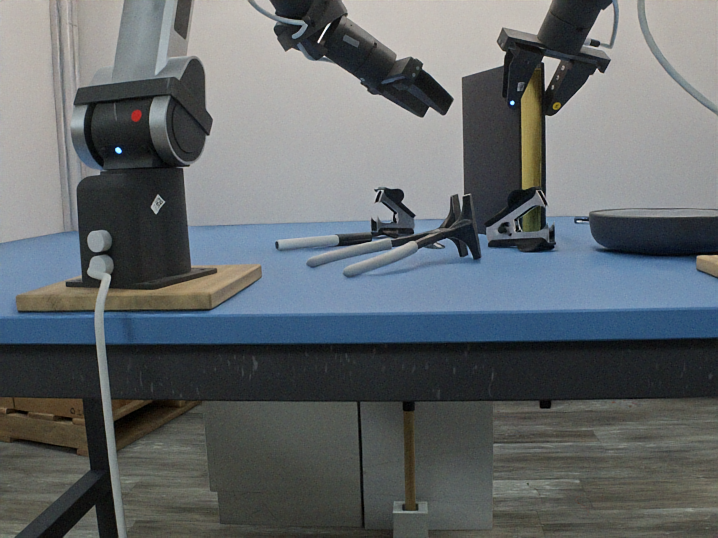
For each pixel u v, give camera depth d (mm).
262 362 490
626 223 703
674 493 1714
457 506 1588
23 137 1251
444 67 1317
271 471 1627
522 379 473
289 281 617
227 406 1611
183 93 528
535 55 828
